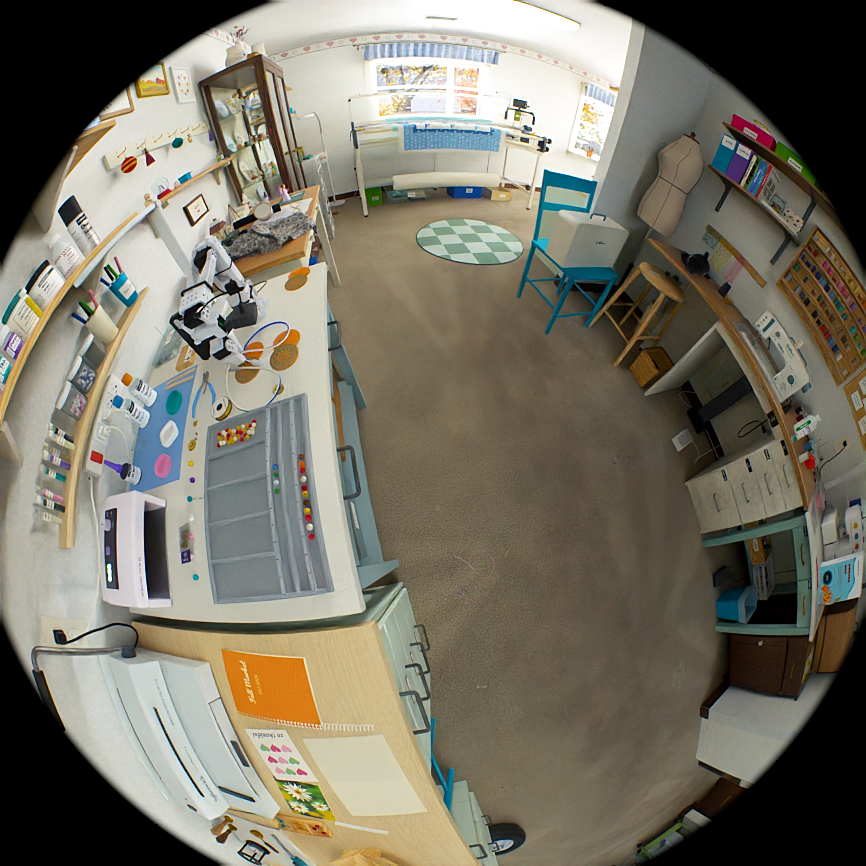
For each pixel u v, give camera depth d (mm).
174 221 479
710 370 1112
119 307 338
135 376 435
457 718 764
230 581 319
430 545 1065
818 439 378
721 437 1120
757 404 796
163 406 444
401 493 1147
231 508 364
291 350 483
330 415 445
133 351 421
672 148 437
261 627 424
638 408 1335
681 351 1235
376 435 1249
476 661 875
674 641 812
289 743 216
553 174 860
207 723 175
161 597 287
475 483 1167
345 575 339
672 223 784
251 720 225
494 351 1451
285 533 355
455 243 1936
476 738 715
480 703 793
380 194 2259
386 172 2358
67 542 143
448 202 2398
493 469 1191
